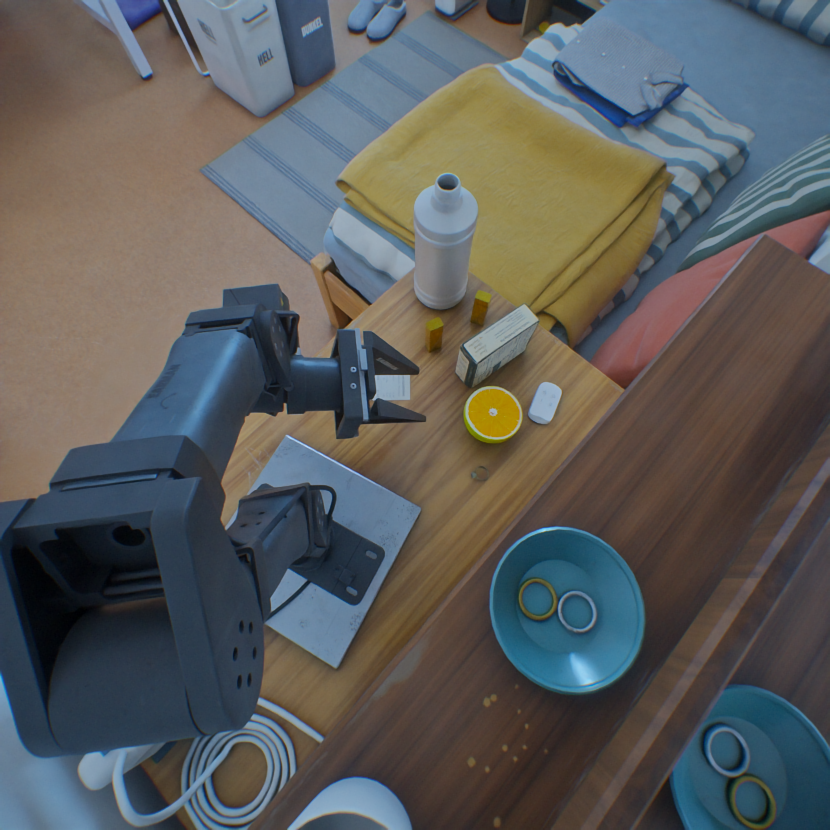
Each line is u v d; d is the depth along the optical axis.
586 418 0.659
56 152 1.967
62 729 0.193
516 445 0.646
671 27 1.515
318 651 0.547
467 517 0.613
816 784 0.134
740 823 0.144
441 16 2.256
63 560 0.209
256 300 0.461
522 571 0.262
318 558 0.543
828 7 1.406
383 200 1.085
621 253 1.049
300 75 2.041
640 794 0.188
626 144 1.202
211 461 0.253
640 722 0.208
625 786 0.191
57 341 1.663
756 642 0.197
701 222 1.248
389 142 1.131
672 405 0.302
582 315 1.013
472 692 0.248
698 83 1.429
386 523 0.596
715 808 0.155
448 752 0.239
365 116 2.024
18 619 0.185
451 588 0.584
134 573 0.223
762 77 1.438
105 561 0.224
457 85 1.183
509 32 2.215
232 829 0.498
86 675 0.196
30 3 2.299
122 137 1.995
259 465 0.638
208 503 0.206
